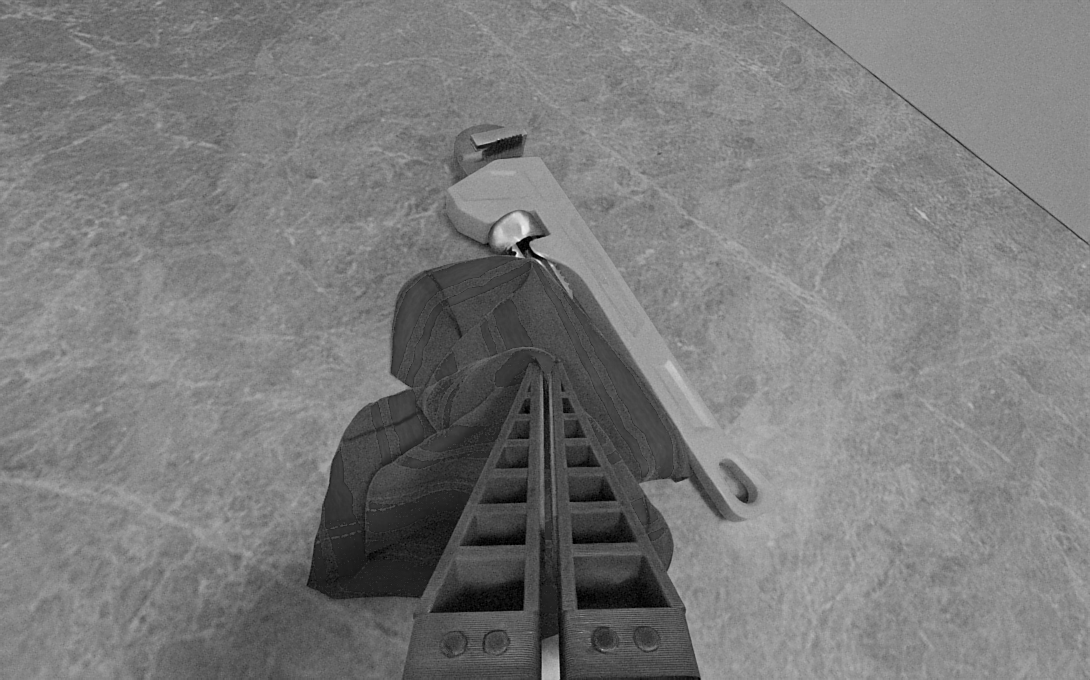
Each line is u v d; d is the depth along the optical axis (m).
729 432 0.279
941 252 0.353
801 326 0.313
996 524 0.279
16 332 0.248
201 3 0.349
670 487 0.263
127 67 0.320
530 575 0.102
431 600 0.097
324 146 0.317
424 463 0.204
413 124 0.333
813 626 0.246
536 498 0.122
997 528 0.278
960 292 0.341
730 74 0.395
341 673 0.213
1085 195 0.362
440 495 0.221
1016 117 0.366
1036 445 0.302
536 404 0.160
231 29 0.344
